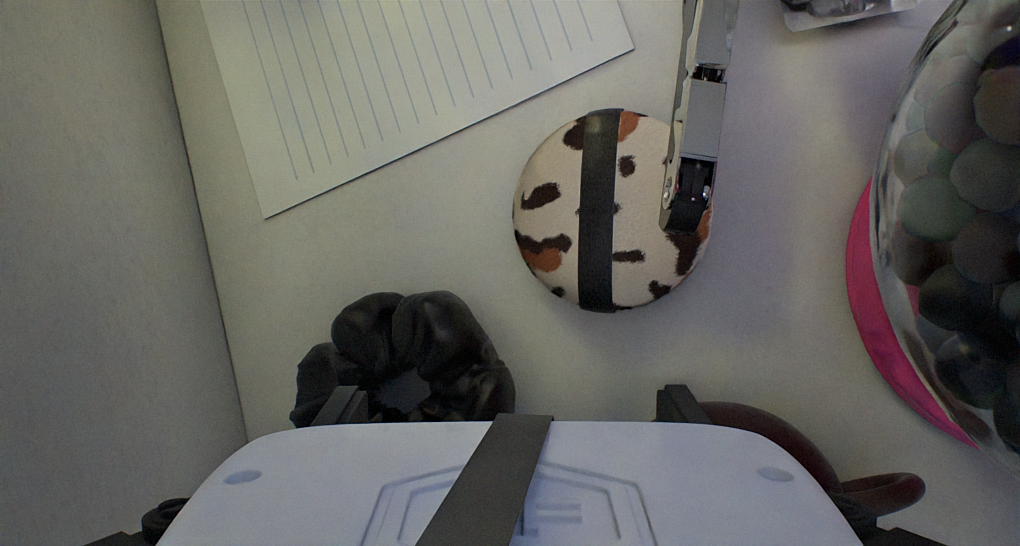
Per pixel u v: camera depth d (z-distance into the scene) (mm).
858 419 364
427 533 101
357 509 123
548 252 389
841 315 368
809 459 333
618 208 379
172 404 425
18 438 344
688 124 347
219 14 483
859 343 365
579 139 387
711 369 385
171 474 412
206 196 482
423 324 395
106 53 454
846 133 371
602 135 382
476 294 425
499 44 425
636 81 403
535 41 419
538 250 391
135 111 461
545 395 410
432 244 434
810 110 376
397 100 443
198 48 488
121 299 415
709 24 350
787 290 376
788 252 376
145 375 415
